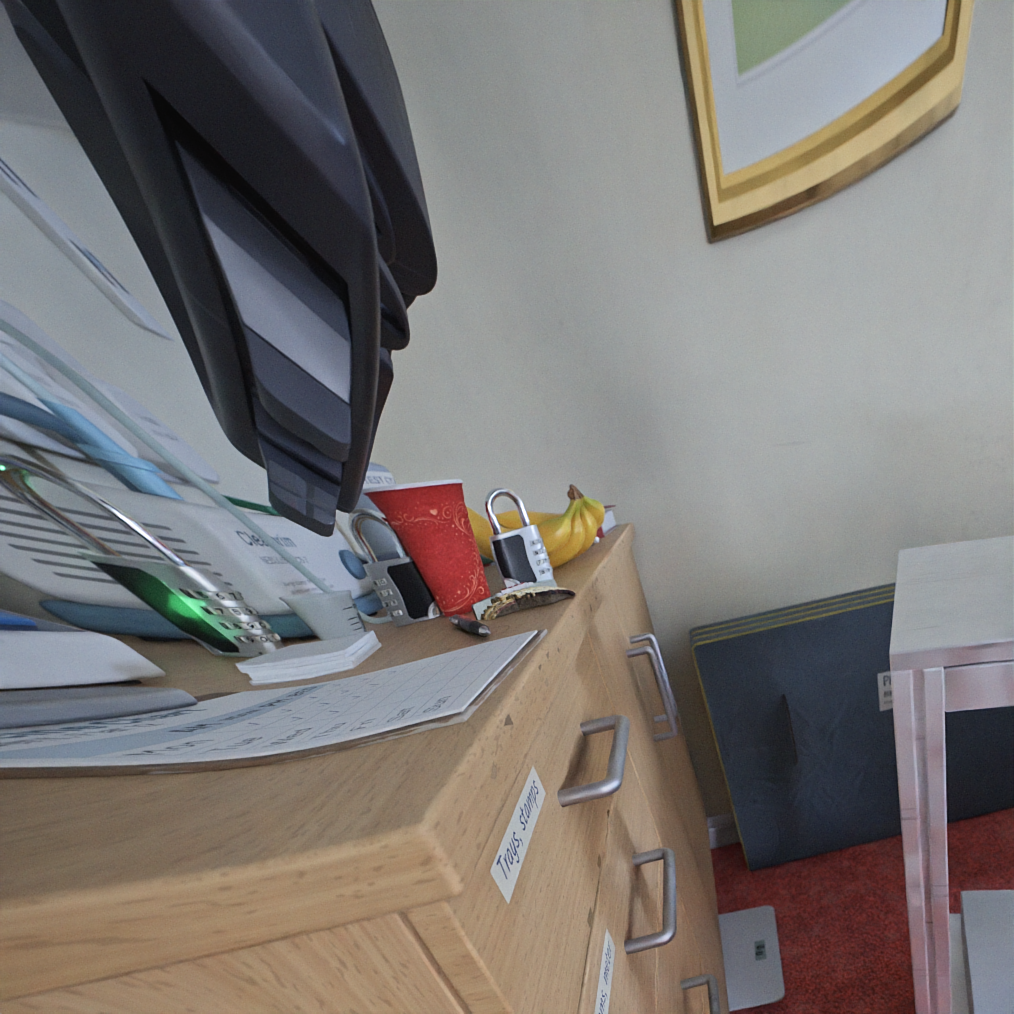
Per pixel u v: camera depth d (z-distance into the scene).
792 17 1.037
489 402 1.130
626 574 1.073
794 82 1.049
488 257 1.064
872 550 1.394
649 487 1.249
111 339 0.874
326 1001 0.225
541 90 1.026
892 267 1.138
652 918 0.574
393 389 1.114
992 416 1.281
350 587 0.685
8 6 0.322
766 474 1.274
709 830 1.702
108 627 0.605
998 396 1.264
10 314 0.760
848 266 1.125
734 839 1.731
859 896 1.442
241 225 0.261
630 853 0.546
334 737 0.272
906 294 1.157
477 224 1.053
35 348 0.538
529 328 1.094
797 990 1.231
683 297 1.103
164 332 0.926
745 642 1.274
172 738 0.298
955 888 1.407
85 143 0.338
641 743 0.772
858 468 1.296
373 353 0.284
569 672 0.480
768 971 1.256
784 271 1.112
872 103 1.066
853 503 1.333
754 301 1.120
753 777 1.445
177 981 0.210
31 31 0.321
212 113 0.247
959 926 1.095
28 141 0.959
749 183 1.059
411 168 0.337
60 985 0.192
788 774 1.457
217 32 0.237
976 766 1.537
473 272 1.068
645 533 1.295
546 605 0.500
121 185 0.341
